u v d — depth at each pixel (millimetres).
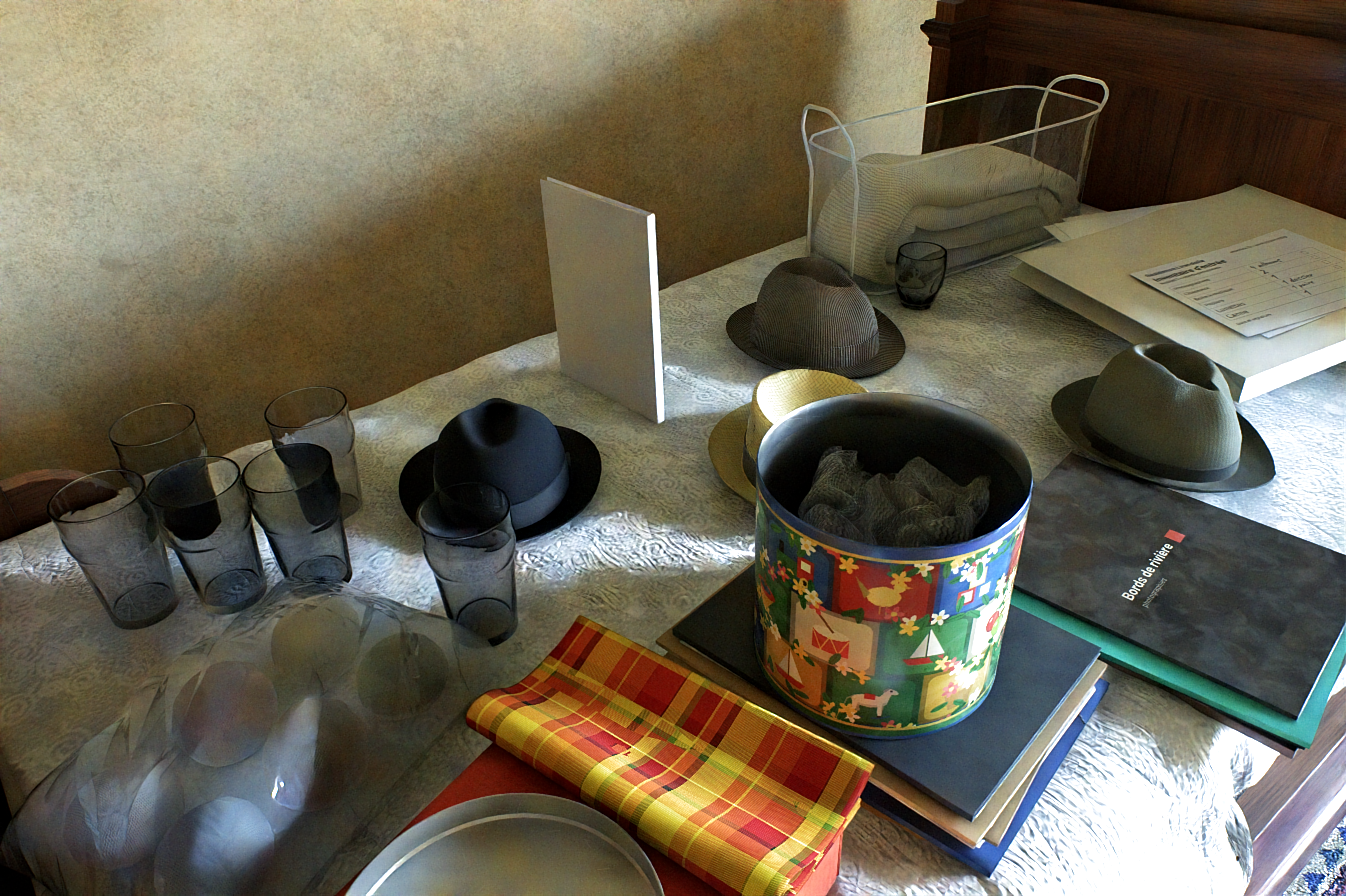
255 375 1997
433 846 711
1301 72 1576
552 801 717
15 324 1781
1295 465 1213
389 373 2108
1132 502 1121
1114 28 1776
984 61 2008
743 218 2257
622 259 1246
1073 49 1851
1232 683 903
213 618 1059
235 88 1730
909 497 836
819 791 726
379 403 1402
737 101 2109
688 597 1061
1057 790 846
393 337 2072
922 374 1420
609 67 1967
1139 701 922
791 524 750
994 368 1430
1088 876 803
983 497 828
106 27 1615
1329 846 1421
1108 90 1747
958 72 1972
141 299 1842
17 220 1701
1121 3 1749
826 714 825
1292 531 1114
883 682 785
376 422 1363
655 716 792
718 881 662
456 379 1445
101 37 1619
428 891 681
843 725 823
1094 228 1674
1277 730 866
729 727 773
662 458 1272
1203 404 1160
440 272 2041
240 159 1790
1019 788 810
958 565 724
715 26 2009
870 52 2173
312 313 1980
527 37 1878
